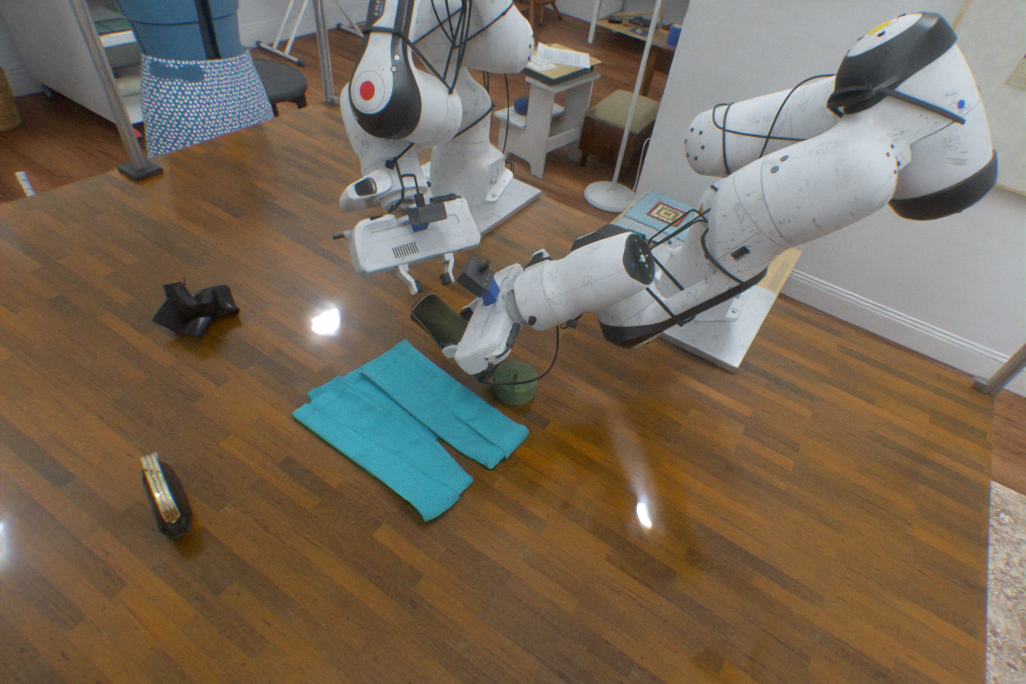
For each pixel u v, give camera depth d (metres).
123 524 0.732
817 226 0.641
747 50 2.344
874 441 0.994
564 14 5.652
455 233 0.921
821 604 0.774
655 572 0.774
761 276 0.730
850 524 0.869
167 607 0.671
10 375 0.868
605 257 0.741
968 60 2.000
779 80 2.338
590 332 1.101
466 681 0.654
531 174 3.311
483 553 0.762
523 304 0.801
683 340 1.092
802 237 0.660
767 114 0.859
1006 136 2.050
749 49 2.338
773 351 1.130
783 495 0.890
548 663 0.678
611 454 0.903
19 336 0.922
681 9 5.117
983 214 2.216
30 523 0.720
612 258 0.737
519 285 0.808
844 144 0.606
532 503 0.823
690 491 0.873
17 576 0.677
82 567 0.691
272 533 0.746
